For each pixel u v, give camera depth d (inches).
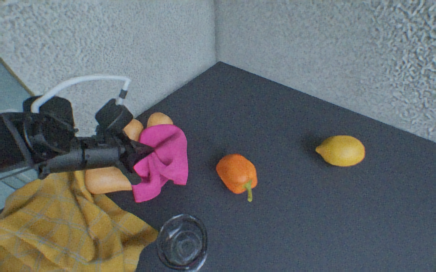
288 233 15.49
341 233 15.39
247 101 25.96
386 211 16.38
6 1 14.01
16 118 8.29
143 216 16.65
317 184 18.10
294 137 21.78
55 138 9.91
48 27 16.39
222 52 34.41
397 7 18.24
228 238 15.38
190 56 30.99
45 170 10.95
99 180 16.50
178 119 24.12
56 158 11.21
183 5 25.66
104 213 15.93
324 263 14.15
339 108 24.61
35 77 17.24
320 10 22.01
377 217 16.09
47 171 11.00
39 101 9.93
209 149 21.03
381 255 14.37
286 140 21.54
